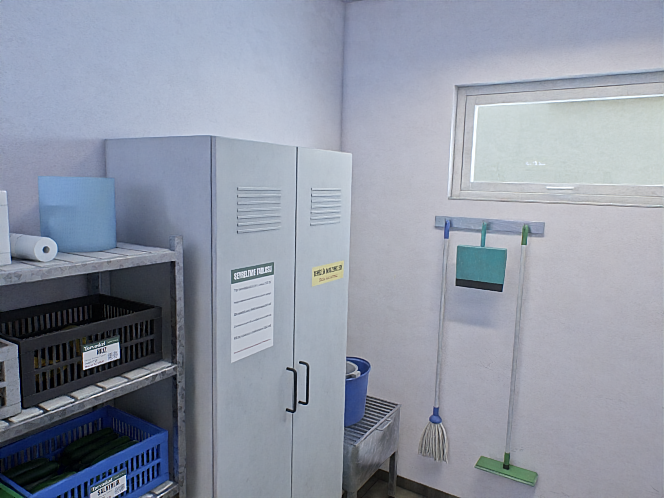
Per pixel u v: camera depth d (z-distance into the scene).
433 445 2.762
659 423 2.263
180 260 1.438
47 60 1.503
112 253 1.339
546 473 2.550
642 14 2.145
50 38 1.504
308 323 1.918
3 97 1.410
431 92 2.670
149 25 1.792
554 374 2.482
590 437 2.423
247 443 1.667
